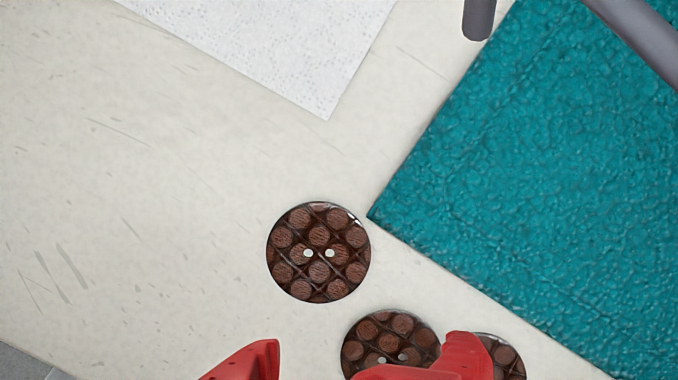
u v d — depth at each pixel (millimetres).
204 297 308
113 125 295
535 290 305
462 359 225
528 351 314
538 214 299
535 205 298
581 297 305
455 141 293
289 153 297
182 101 293
